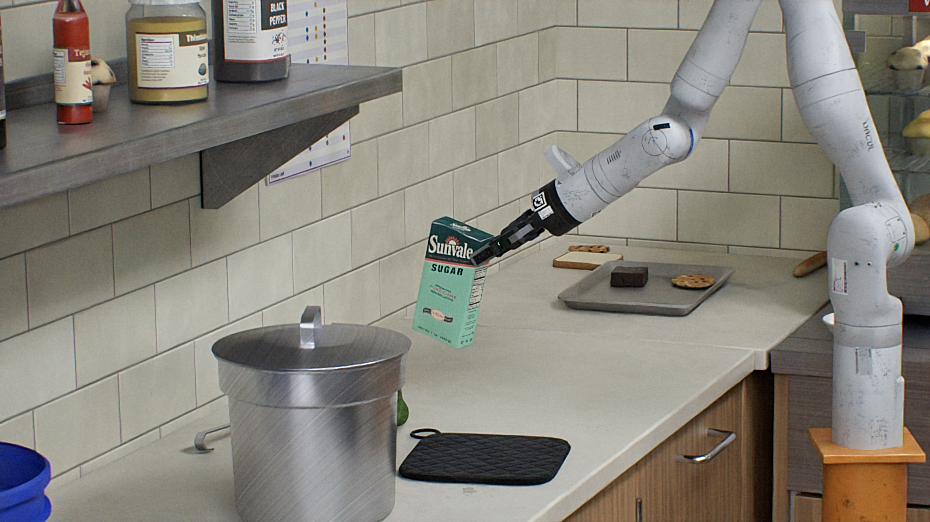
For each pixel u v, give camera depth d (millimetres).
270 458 2853
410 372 3650
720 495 3720
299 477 2847
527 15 4450
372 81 3208
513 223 3441
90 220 3111
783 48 4416
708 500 3663
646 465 3377
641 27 4520
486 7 4267
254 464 2869
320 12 3661
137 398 3250
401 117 3970
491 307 4090
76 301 3093
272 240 3579
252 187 3510
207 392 3428
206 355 3418
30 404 3011
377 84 3223
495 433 3305
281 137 3300
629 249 4574
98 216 3128
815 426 3786
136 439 3256
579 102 4599
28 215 2977
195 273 3373
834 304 3246
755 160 4478
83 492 3055
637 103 4551
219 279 3438
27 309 2992
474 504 2984
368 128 3856
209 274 3410
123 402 3217
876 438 3247
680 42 4494
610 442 3253
